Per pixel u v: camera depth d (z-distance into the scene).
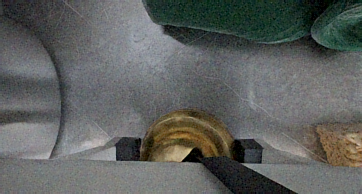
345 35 0.091
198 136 0.088
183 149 0.076
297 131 0.105
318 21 0.084
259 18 0.089
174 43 0.123
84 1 0.141
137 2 0.130
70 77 0.144
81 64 0.141
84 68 0.141
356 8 0.078
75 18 0.143
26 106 0.116
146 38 0.128
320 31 0.088
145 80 0.128
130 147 0.085
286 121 0.107
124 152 0.086
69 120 0.144
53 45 0.148
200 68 0.119
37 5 0.152
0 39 0.113
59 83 0.147
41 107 0.125
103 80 0.137
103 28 0.137
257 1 0.085
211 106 0.117
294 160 0.070
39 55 0.134
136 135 0.130
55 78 0.139
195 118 0.091
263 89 0.110
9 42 0.117
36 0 0.152
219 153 0.088
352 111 0.099
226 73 0.115
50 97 0.132
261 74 0.110
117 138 0.096
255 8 0.086
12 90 0.109
